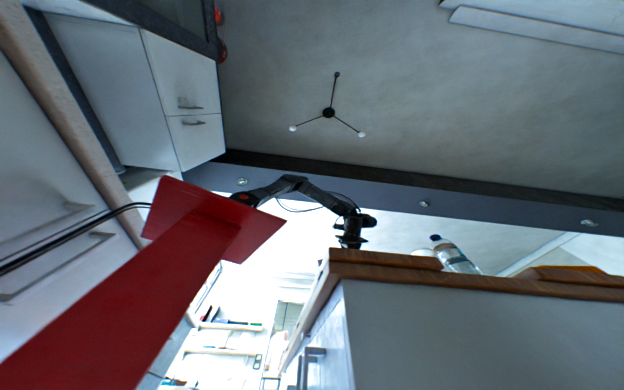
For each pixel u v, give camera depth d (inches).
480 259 127.59
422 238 114.85
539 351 10.97
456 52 57.60
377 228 110.00
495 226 106.51
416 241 116.85
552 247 113.96
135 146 35.93
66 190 11.86
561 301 14.66
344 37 55.99
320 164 76.37
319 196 28.37
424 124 71.54
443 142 75.87
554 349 11.20
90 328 6.71
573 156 78.37
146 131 33.98
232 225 14.12
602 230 78.33
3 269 7.93
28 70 9.06
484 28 53.82
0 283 9.90
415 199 70.07
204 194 12.40
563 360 10.70
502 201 69.68
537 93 64.07
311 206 100.08
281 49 58.16
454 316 12.28
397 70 60.88
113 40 25.84
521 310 13.41
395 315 11.81
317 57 59.21
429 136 74.44
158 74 28.54
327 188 67.78
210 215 13.67
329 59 59.46
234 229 13.89
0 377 5.21
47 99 9.88
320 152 79.98
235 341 102.73
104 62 27.48
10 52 8.62
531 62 58.72
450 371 9.49
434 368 9.52
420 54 58.12
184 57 32.94
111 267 15.97
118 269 8.51
